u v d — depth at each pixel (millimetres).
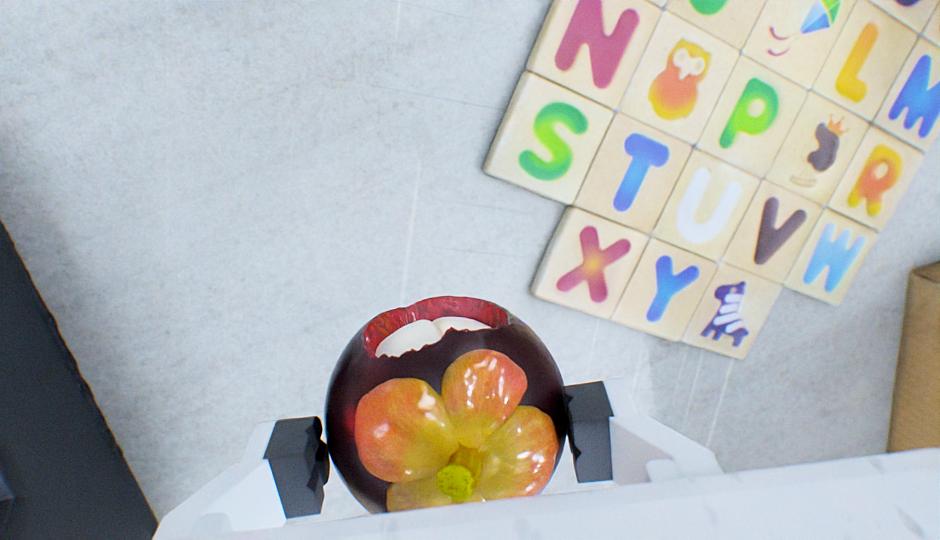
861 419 548
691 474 139
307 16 328
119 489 350
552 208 402
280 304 372
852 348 517
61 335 344
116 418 367
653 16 371
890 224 486
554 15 355
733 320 465
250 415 389
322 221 364
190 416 379
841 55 416
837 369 520
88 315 344
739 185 428
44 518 262
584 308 422
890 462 125
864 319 511
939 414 511
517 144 373
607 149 390
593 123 382
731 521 117
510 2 354
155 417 373
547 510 124
